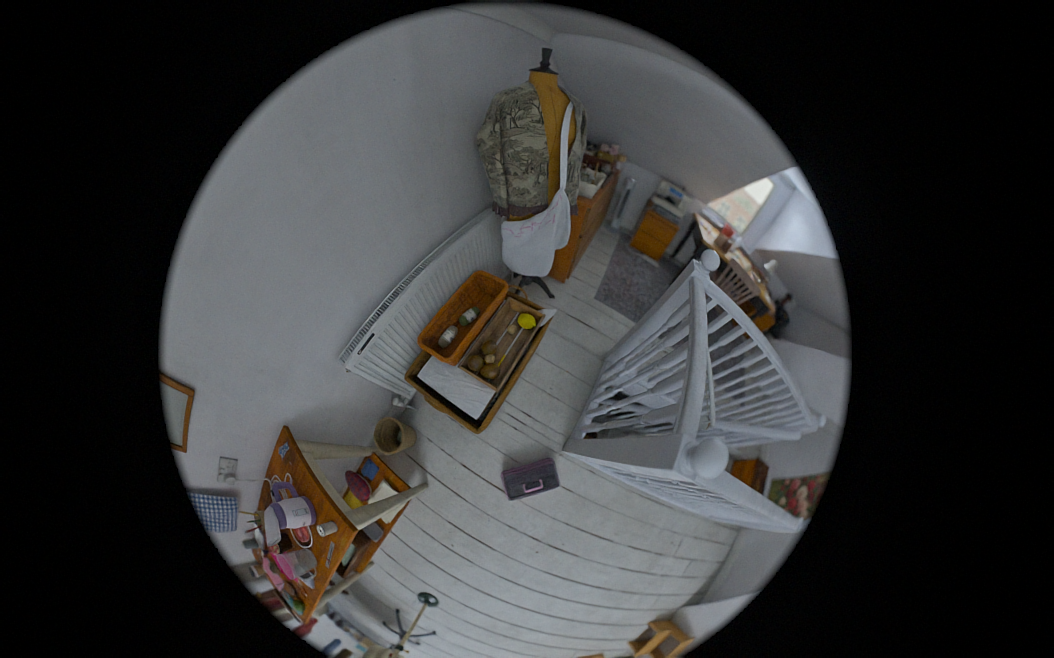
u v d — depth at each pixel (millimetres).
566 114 406
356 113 192
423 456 1159
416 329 912
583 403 1284
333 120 160
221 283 135
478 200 888
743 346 539
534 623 602
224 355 189
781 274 740
